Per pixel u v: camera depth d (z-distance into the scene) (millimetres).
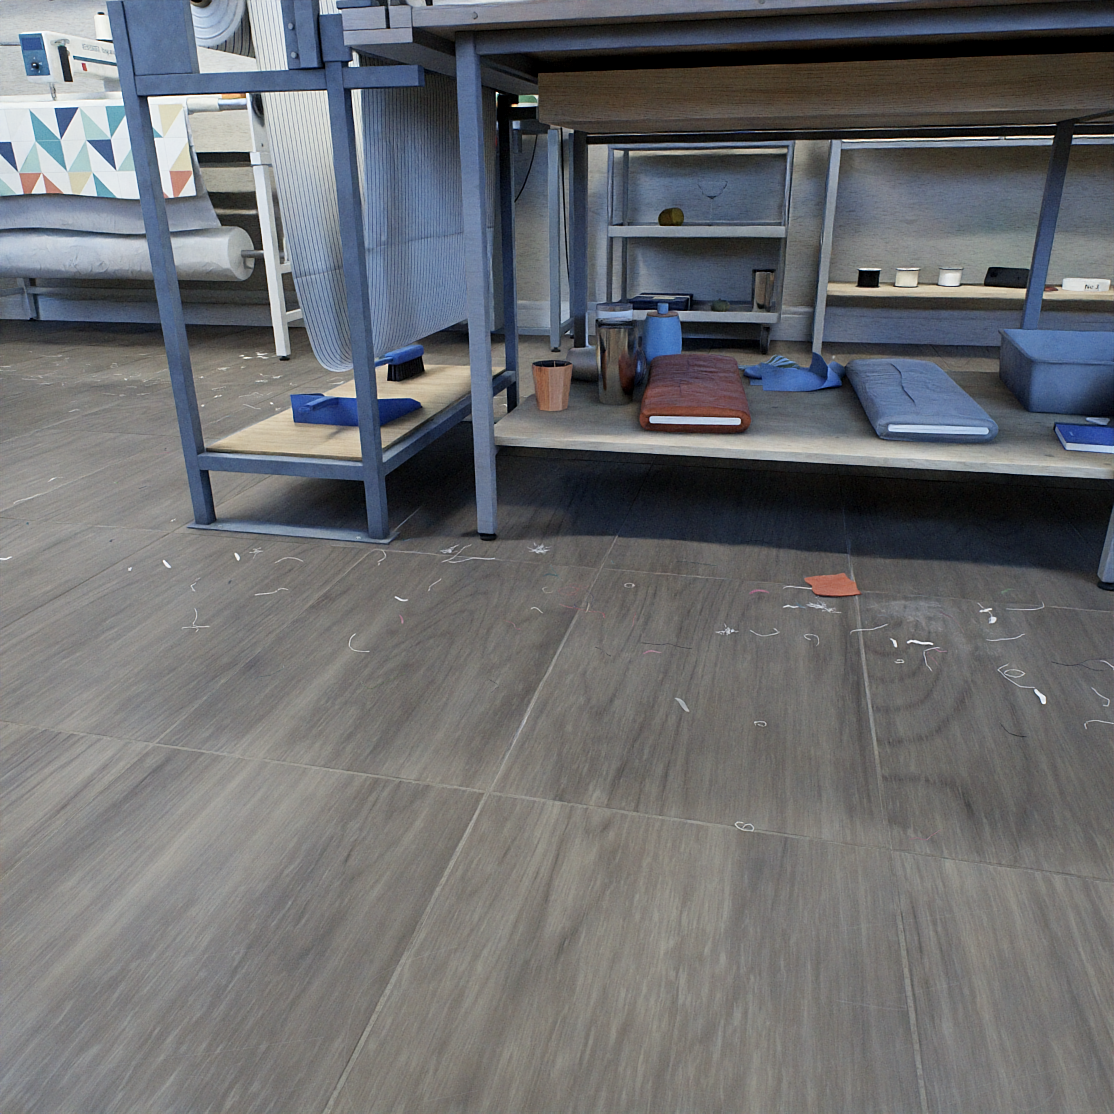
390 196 1773
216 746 1132
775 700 1218
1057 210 2064
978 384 2087
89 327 4443
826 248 3320
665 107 1735
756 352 3623
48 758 1112
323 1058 728
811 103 1675
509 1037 744
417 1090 702
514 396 2582
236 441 1857
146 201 1620
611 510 1920
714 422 1691
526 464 2235
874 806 1012
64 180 3500
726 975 800
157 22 1502
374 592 1550
